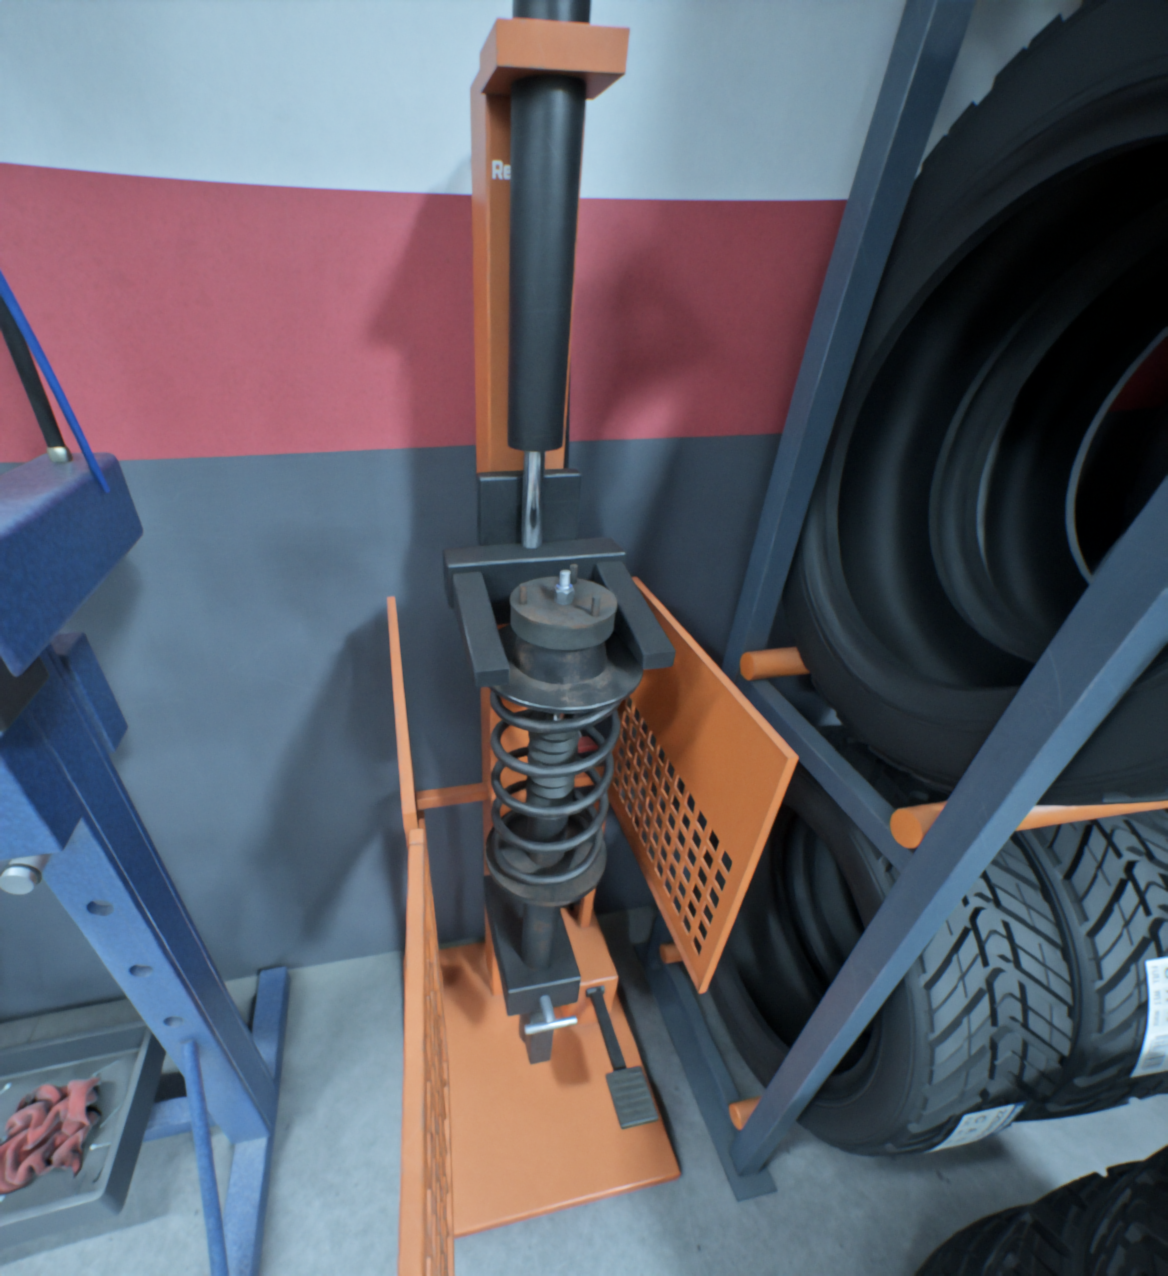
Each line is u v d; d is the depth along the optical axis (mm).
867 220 575
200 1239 971
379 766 1055
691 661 661
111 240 596
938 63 522
